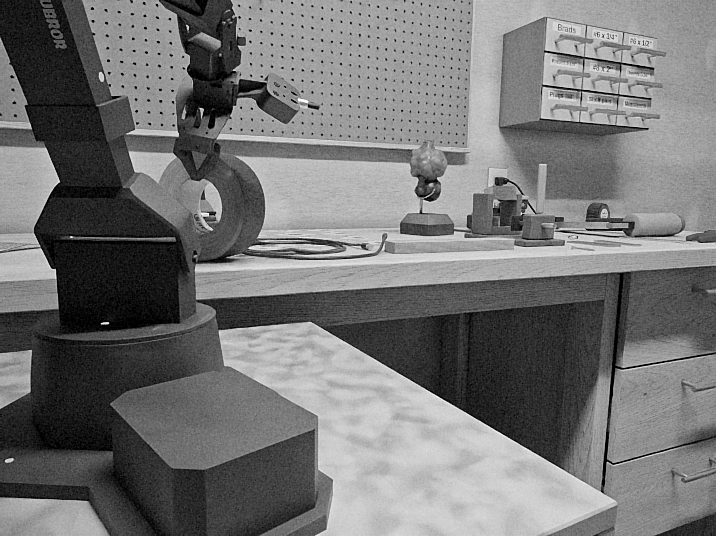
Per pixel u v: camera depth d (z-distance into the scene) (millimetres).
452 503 291
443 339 1546
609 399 1074
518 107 1448
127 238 375
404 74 1359
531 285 916
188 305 377
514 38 1451
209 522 229
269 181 1283
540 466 333
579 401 1065
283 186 1299
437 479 316
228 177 662
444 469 327
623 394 1025
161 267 356
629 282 990
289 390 454
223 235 677
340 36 1276
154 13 1107
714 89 1889
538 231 972
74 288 360
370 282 709
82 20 277
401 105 1369
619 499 1066
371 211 1406
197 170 679
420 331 1525
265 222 1294
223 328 656
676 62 1792
